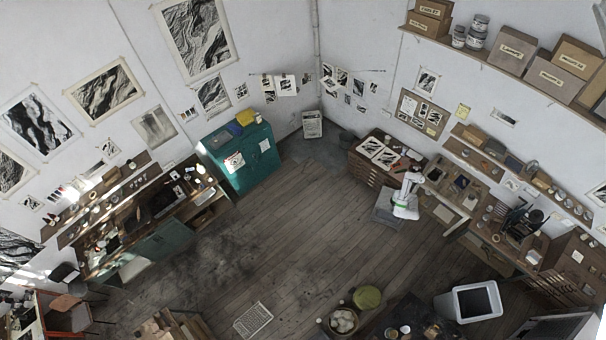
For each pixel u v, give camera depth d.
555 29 1.288
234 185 3.631
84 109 1.907
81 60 1.639
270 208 3.813
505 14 1.527
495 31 1.693
